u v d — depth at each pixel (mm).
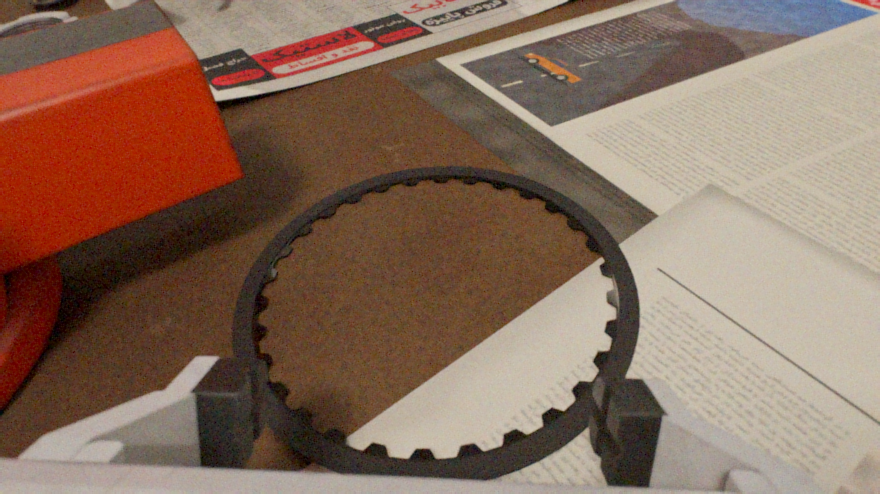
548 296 190
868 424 150
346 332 184
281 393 167
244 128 279
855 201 213
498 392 165
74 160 162
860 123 249
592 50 315
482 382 167
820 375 162
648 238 206
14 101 151
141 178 176
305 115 285
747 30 321
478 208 225
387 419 161
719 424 153
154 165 176
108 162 168
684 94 276
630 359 167
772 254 196
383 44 338
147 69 161
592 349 173
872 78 275
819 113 257
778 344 170
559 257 203
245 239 220
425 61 319
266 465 153
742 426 153
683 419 105
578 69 300
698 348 171
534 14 356
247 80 311
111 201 175
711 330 175
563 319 182
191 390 106
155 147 173
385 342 180
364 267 205
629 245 204
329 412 164
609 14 348
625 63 302
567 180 233
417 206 228
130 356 183
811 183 222
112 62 164
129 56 167
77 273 212
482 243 210
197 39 360
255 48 345
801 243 199
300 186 242
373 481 72
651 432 108
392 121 275
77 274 212
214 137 182
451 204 227
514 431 153
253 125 281
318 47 340
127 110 162
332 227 222
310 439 155
